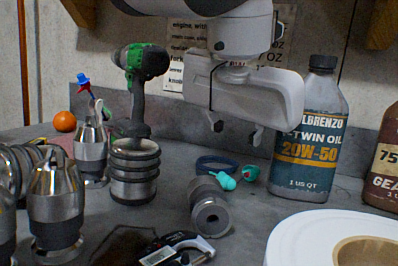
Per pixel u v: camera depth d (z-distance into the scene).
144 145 0.384
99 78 0.778
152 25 0.690
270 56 0.603
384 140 0.432
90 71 0.785
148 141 0.406
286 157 0.435
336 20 0.549
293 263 0.141
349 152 0.583
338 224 0.183
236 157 0.639
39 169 0.242
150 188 0.388
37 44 0.835
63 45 0.801
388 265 0.172
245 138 0.657
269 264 0.140
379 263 0.174
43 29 0.815
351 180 0.569
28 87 0.883
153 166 0.376
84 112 0.814
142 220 0.350
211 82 0.407
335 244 0.160
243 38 0.334
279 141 0.439
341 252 0.162
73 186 0.252
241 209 0.404
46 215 0.243
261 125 0.402
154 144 0.396
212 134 0.685
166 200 0.407
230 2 0.268
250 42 0.337
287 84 0.340
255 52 0.346
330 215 0.194
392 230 0.182
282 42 0.588
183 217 0.367
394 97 0.540
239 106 0.403
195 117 0.692
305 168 0.432
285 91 0.339
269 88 0.353
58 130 0.676
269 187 0.462
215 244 0.318
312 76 0.417
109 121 0.788
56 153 0.249
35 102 0.885
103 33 0.745
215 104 0.432
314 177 0.433
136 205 0.380
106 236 0.311
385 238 0.172
